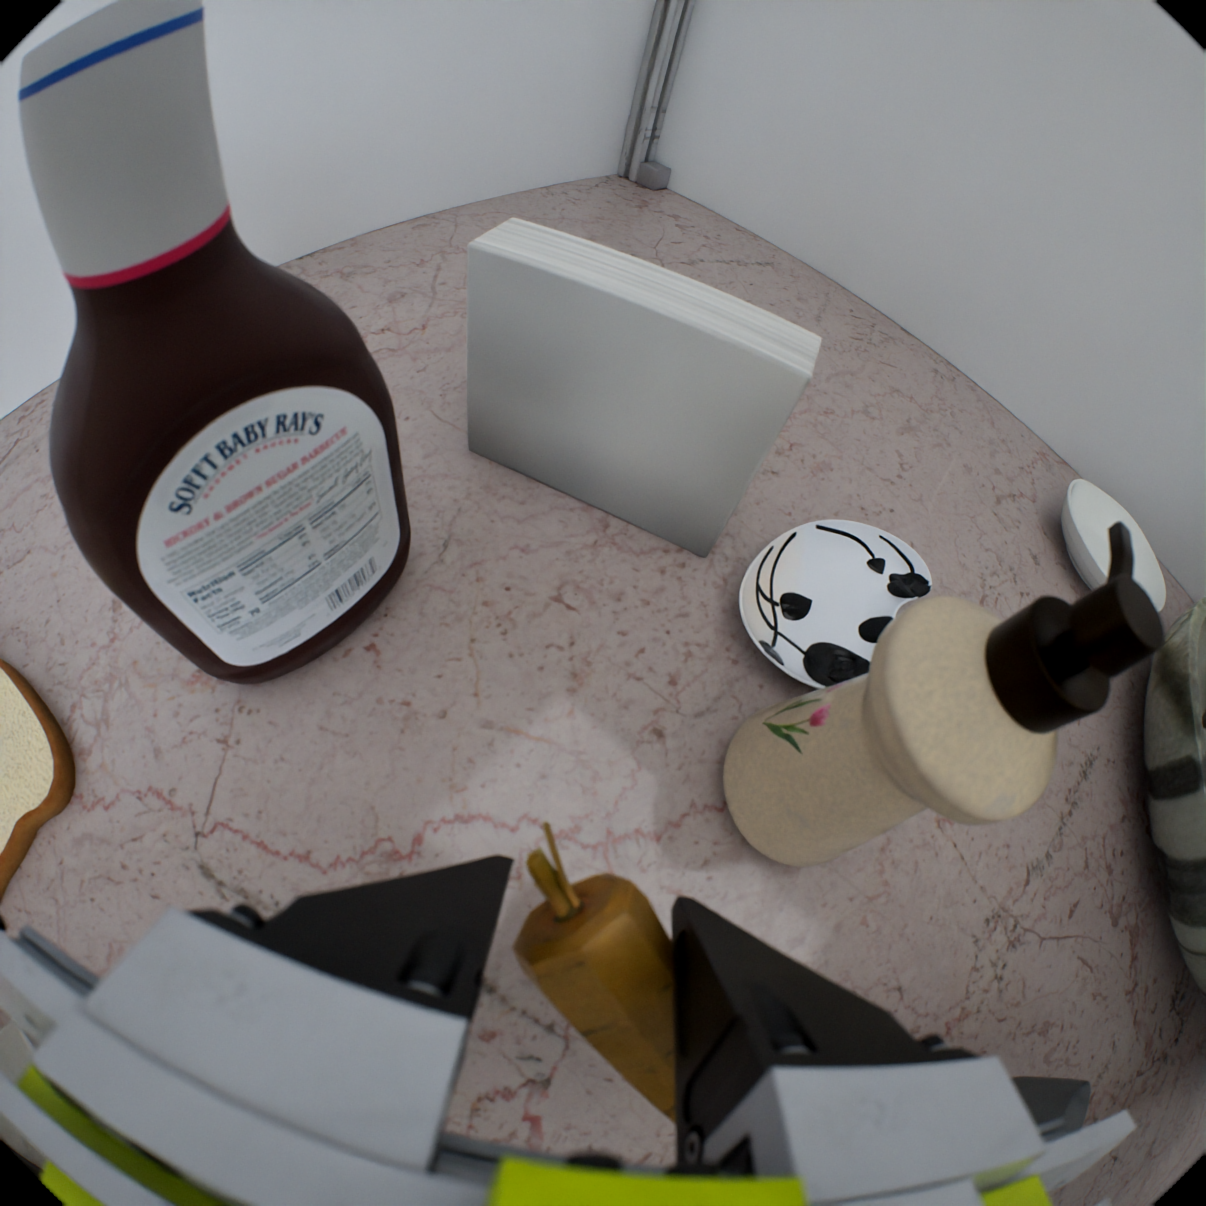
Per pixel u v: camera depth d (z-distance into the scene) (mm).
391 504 197
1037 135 286
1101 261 317
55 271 220
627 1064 97
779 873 216
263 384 115
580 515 289
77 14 82
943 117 331
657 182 547
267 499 137
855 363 431
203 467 114
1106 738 287
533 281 195
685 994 95
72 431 90
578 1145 149
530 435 268
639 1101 161
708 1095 69
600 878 117
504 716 229
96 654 199
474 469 291
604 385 225
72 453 91
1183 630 268
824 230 485
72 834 160
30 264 200
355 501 172
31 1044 99
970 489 378
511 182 475
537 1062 164
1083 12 165
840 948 203
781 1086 53
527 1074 161
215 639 162
